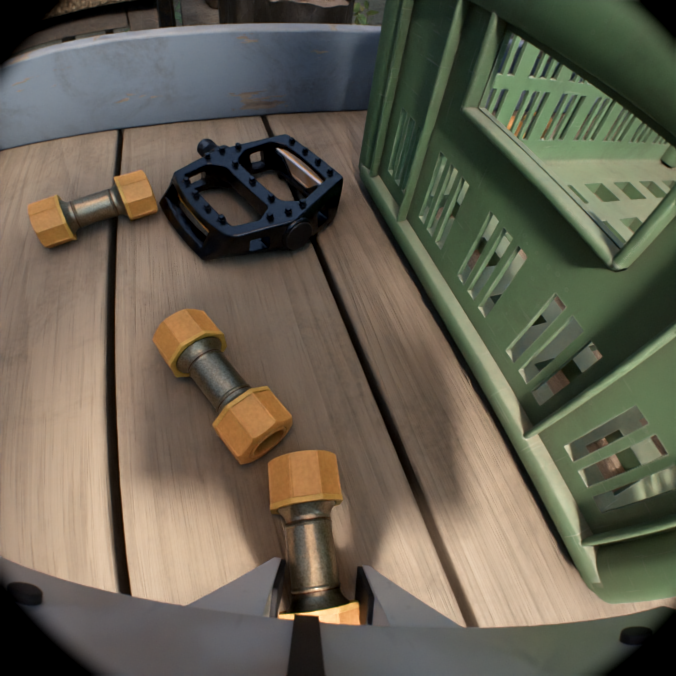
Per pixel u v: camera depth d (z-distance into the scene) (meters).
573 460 0.145
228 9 0.599
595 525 0.137
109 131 0.298
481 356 0.183
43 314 0.191
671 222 0.093
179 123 0.316
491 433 0.186
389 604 0.101
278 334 0.204
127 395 0.173
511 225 0.153
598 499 0.137
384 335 0.212
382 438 0.178
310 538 0.130
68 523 0.138
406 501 0.163
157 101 0.294
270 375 0.189
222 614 0.058
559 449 0.151
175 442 0.164
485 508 0.164
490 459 0.178
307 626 0.054
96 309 0.197
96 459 0.154
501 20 0.125
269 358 0.195
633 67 0.085
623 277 0.111
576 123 0.304
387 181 0.250
